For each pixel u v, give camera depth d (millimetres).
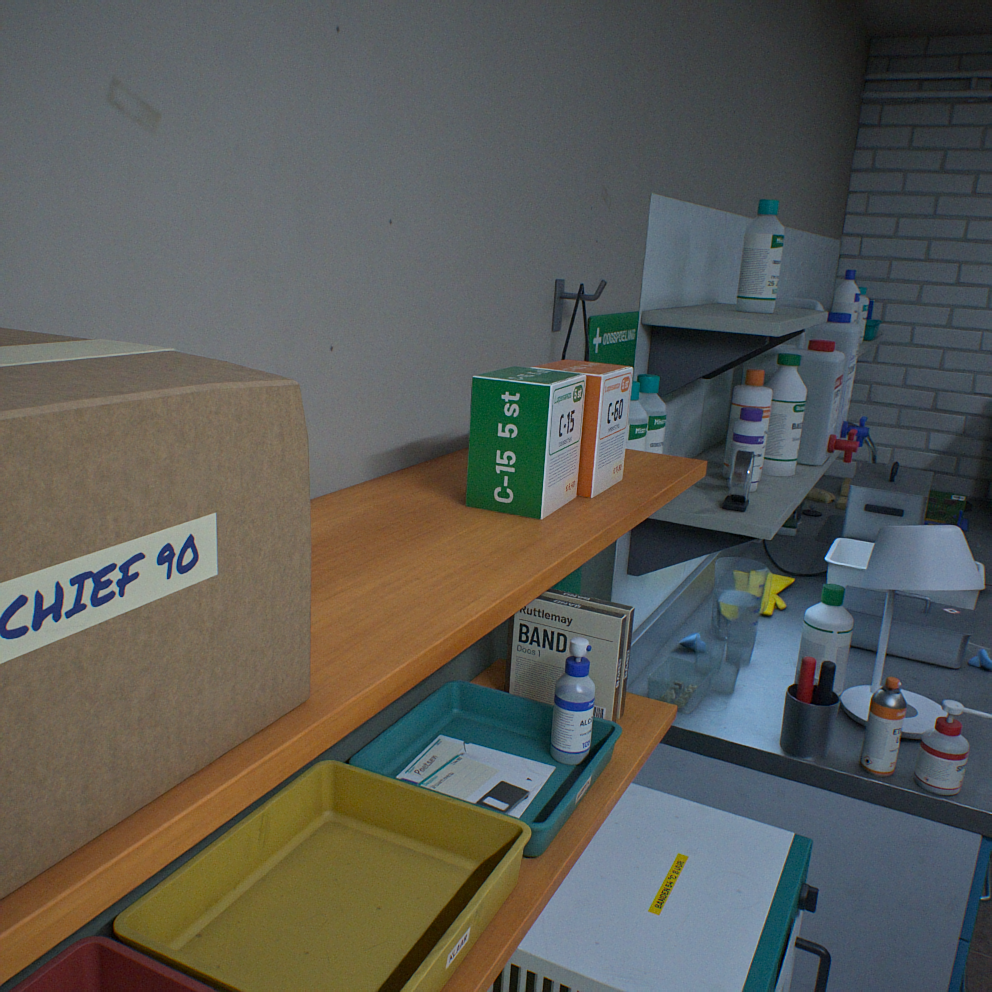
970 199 3259
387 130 822
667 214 1560
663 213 1540
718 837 1063
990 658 2017
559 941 888
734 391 1786
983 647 2074
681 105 1537
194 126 627
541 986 874
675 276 1661
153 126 597
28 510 292
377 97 801
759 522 1530
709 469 1894
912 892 1521
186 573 360
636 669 1807
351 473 862
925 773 1483
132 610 339
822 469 1985
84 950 627
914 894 1520
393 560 661
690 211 1675
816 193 2827
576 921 916
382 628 544
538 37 1047
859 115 3349
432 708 1026
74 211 556
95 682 328
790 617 2182
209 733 389
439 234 929
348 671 488
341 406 830
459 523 758
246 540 390
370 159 807
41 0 515
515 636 1090
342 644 519
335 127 758
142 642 346
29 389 329
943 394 3424
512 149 1036
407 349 912
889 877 1532
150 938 676
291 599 426
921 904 1518
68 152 546
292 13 692
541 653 1080
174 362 414
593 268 1312
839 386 2017
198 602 370
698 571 2182
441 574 639
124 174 583
